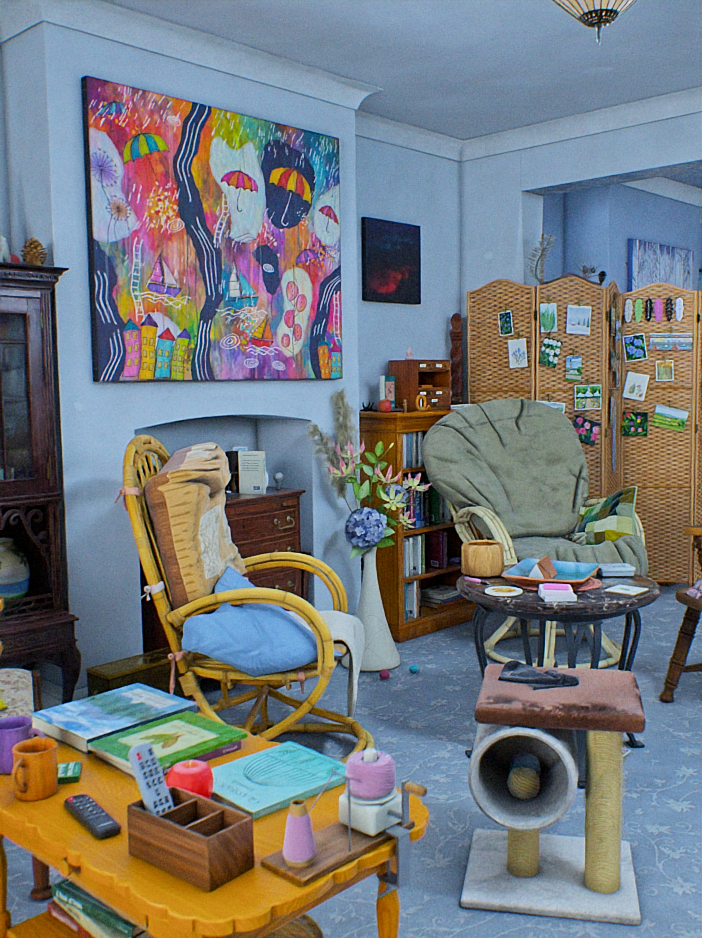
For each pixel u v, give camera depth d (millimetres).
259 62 3809
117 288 3398
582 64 3973
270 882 1483
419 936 2195
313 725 3441
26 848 1828
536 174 4999
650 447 5568
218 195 3700
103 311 3362
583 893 2324
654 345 5491
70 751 2024
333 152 4137
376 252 4822
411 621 4724
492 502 4526
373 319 4878
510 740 2548
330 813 1717
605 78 4163
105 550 3466
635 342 5510
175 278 3576
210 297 3699
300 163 4001
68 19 3232
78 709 2185
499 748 2556
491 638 4447
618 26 3548
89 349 3374
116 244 3386
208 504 2995
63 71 3244
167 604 2905
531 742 2537
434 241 5199
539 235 5225
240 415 4272
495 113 4688
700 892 2365
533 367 5043
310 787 1791
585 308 5087
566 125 4815
